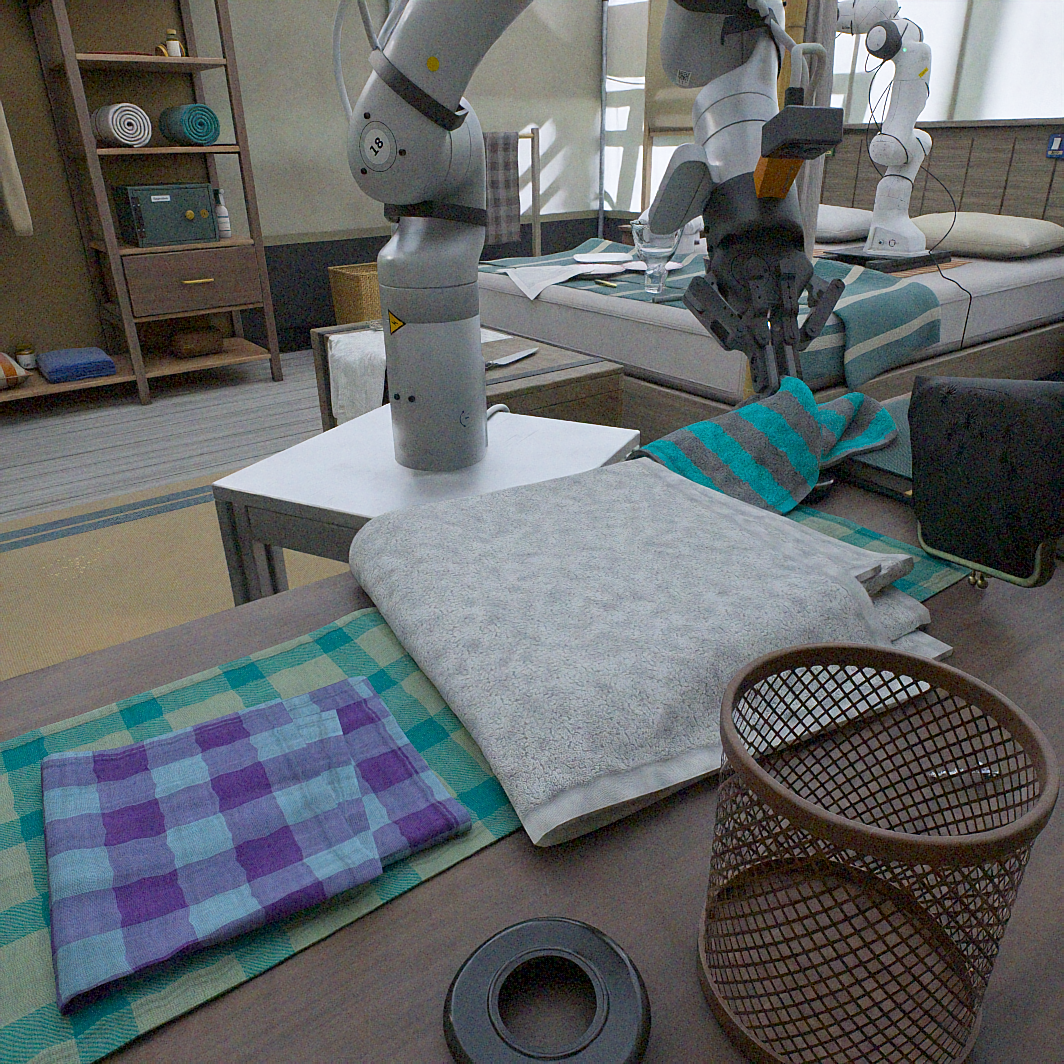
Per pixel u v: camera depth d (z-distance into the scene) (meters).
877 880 0.192
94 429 3.234
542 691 0.344
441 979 0.263
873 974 0.204
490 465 0.819
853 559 0.451
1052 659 0.415
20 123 3.335
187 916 0.276
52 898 0.281
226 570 2.133
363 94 0.675
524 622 0.390
